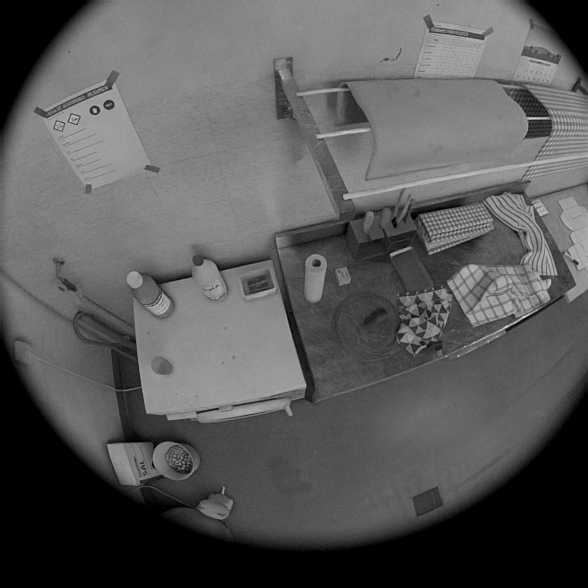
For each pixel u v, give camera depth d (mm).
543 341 1868
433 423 1634
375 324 1057
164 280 1266
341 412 1695
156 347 1069
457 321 1090
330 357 1028
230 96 670
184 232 1038
